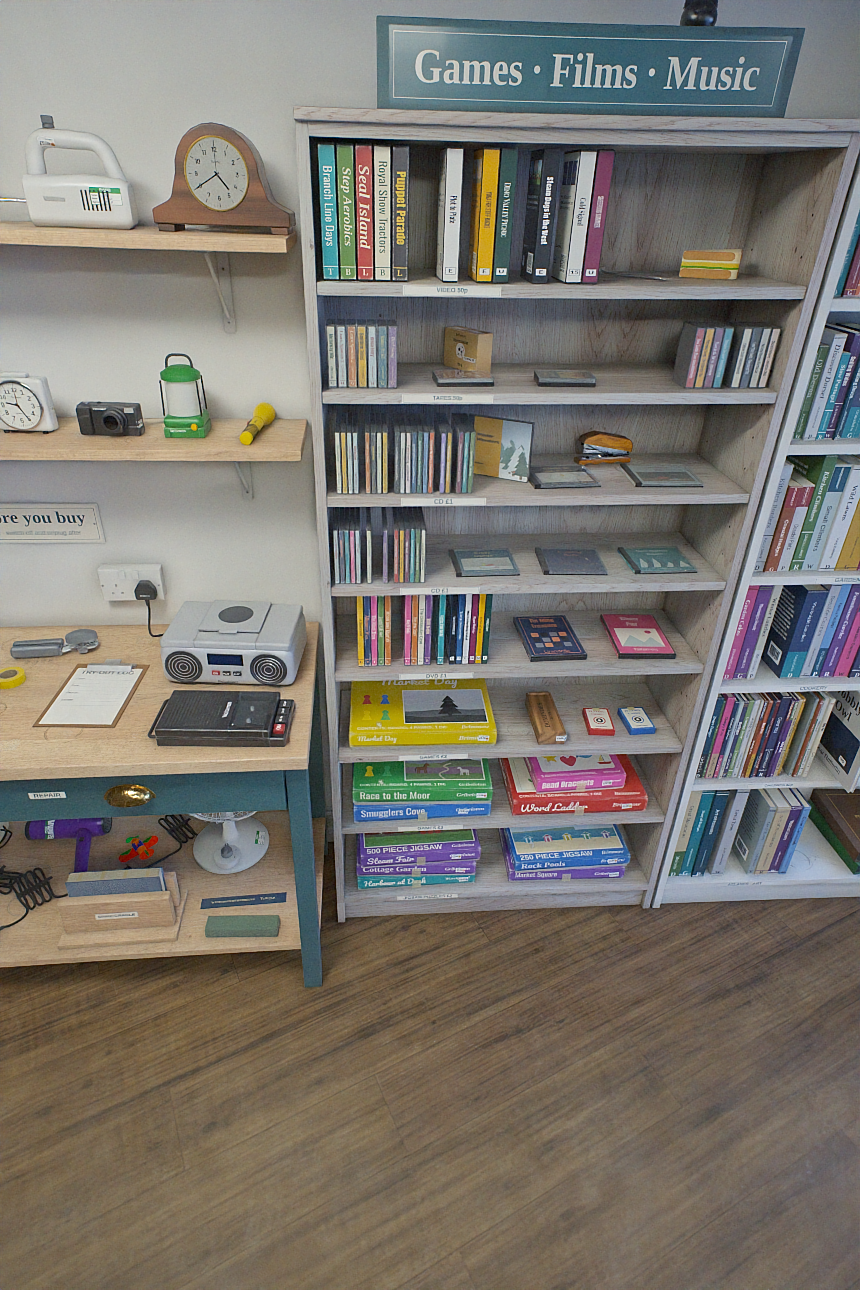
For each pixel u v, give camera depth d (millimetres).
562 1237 1492
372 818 1926
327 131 1152
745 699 1835
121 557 1823
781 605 1786
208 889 1991
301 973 1962
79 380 1608
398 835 2068
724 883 2129
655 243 1521
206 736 1492
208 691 1598
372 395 1361
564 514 1811
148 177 1432
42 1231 1489
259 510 1787
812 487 1550
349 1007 1884
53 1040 1804
